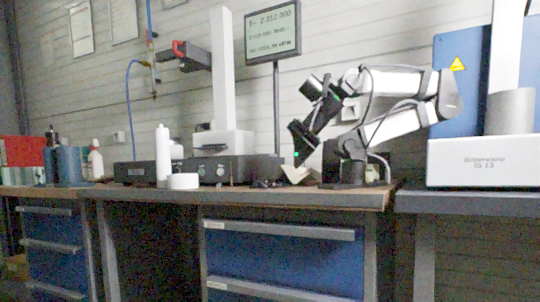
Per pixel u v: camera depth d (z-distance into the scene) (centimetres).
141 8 175.4
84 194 118.4
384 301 93.7
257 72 145.9
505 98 68.8
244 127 153.0
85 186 132.7
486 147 61.9
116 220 140.1
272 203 79.8
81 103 212.2
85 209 127.2
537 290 105.8
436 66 89.0
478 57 84.1
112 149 202.7
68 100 218.7
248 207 88.4
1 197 232.5
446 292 119.3
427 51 112.4
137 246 150.8
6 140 208.5
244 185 108.3
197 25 158.7
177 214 174.0
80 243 131.0
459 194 60.7
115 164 130.3
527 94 67.2
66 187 126.5
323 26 128.8
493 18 79.0
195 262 170.3
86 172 176.2
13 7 237.3
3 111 241.5
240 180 102.1
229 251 93.6
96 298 133.0
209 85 159.8
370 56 122.1
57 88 223.2
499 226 108.7
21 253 256.0
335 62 128.6
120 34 185.4
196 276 171.5
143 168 122.5
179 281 177.5
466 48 85.2
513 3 76.8
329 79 79.3
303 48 134.0
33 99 239.9
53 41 218.5
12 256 226.2
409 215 122.1
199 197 91.3
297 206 76.8
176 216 173.4
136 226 149.8
